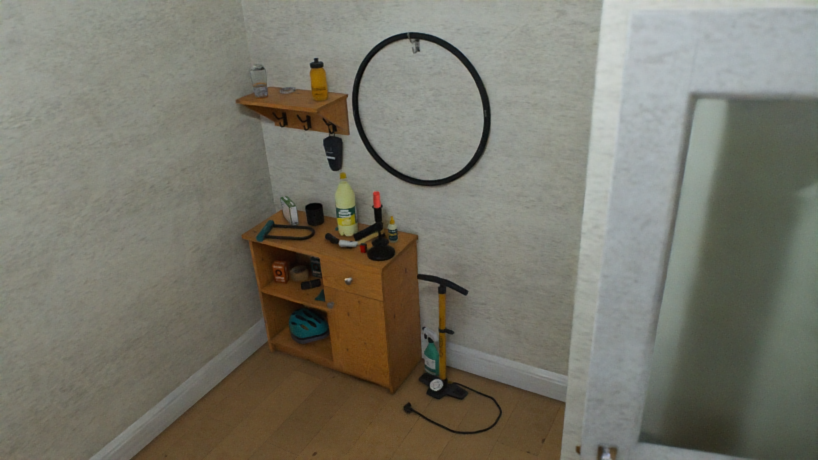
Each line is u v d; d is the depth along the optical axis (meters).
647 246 1.175
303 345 3.381
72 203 2.379
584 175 2.469
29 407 2.383
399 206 3.004
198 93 2.817
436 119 2.692
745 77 0.996
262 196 3.335
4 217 2.166
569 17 2.236
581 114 2.368
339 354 3.161
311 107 2.696
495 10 2.357
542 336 2.921
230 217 3.150
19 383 2.329
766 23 0.954
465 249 2.922
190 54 2.736
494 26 2.386
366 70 2.759
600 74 1.302
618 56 1.269
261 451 2.842
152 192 2.698
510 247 2.792
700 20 0.976
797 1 1.084
